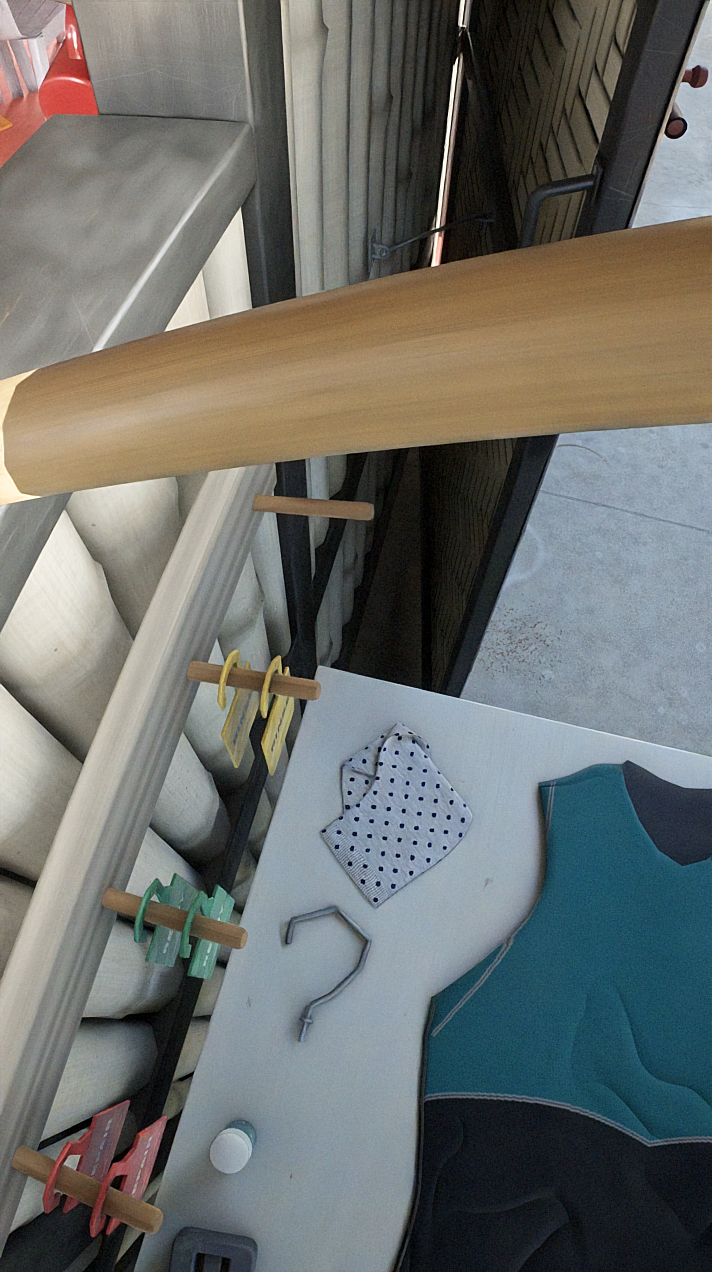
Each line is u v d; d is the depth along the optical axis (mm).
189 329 111
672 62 342
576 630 1599
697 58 2992
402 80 715
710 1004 538
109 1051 518
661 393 78
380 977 566
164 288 301
